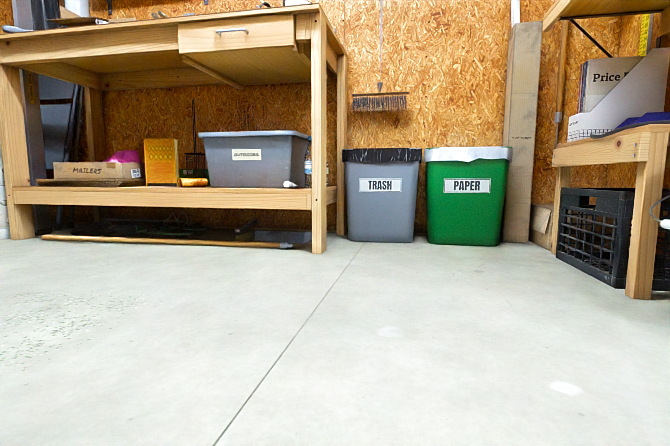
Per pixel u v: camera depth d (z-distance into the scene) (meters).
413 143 1.880
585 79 1.326
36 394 0.520
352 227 1.732
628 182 1.546
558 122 1.704
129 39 1.516
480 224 1.609
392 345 0.672
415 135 1.874
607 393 0.524
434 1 1.782
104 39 1.540
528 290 0.998
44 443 0.425
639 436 0.437
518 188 1.683
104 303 0.891
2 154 1.719
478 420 0.466
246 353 0.641
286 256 1.417
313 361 0.614
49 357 0.626
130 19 1.968
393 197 1.667
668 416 0.474
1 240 1.759
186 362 0.610
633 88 1.271
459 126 1.825
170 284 1.048
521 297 0.940
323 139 1.436
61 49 1.588
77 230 1.847
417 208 1.914
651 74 1.256
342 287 1.022
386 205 1.680
